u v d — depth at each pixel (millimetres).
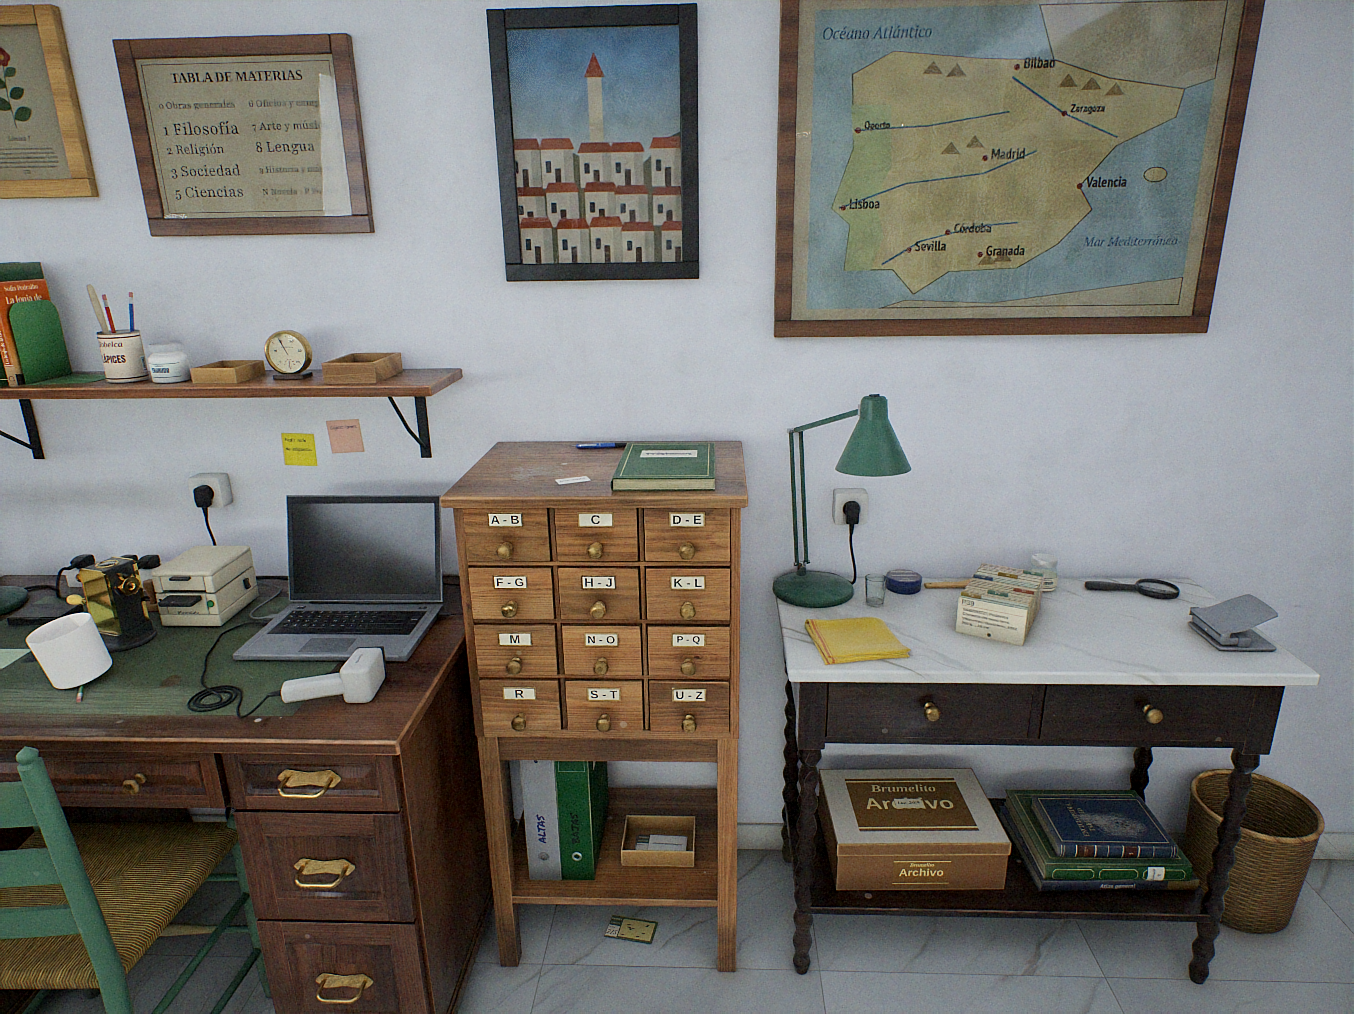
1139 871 1778
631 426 1882
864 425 1562
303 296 1825
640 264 1751
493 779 1712
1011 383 1817
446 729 1650
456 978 1711
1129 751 2078
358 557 1799
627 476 1517
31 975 1338
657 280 1783
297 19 1661
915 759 2110
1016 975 1820
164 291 1835
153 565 1955
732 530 1525
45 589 1952
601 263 1754
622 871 1869
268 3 1655
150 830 1654
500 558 1527
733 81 1661
